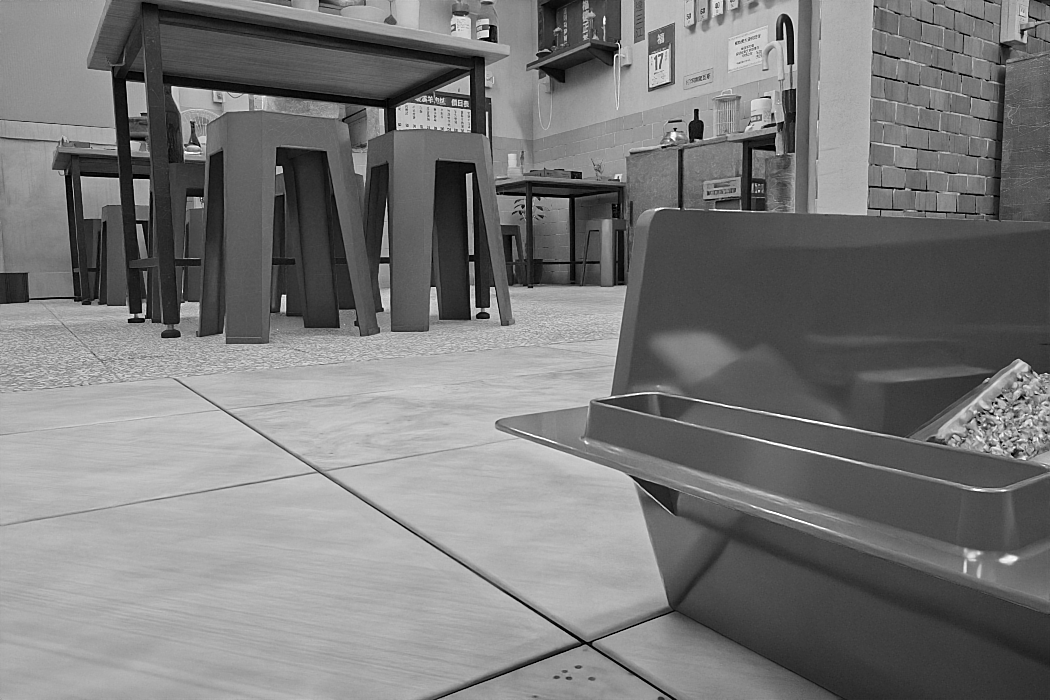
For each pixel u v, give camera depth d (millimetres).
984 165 2225
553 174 5330
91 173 4122
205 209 1632
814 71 2004
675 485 191
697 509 268
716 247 317
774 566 245
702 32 4870
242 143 1497
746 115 4631
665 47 5115
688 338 311
